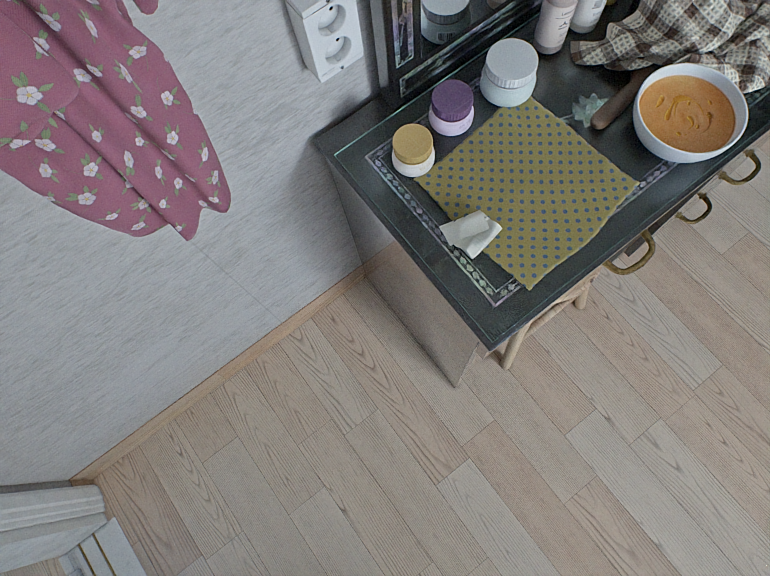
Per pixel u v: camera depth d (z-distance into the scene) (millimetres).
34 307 748
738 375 1376
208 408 1422
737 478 1304
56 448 1143
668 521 1284
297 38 661
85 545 1335
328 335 1464
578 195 778
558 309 1296
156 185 624
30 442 1049
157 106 539
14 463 1075
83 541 1338
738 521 1276
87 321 854
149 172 611
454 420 1380
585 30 854
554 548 1280
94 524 1294
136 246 785
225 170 779
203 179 656
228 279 1042
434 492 1331
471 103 773
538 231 764
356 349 1449
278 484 1356
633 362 1400
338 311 1483
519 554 1280
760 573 1242
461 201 785
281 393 1424
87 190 576
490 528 1300
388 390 1412
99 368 994
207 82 632
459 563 1281
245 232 947
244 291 1127
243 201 868
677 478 1311
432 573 1278
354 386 1419
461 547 1291
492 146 809
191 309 1042
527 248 758
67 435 1128
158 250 827
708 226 1500
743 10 807
